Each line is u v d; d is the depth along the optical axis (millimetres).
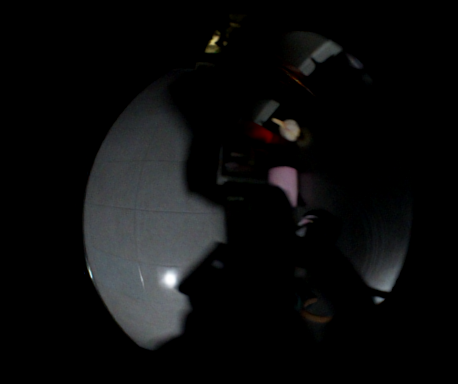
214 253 63
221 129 495
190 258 324
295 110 193
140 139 336
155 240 295
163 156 366
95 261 129
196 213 370
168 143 384
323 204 153
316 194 169
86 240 129
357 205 88
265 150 284
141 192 309
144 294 204
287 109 218
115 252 208
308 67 98
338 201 124
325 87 87
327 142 135
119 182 274
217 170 252
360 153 76
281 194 65
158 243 296
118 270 188
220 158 234
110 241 209
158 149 363
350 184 101
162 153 367
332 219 127
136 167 315
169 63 1611
